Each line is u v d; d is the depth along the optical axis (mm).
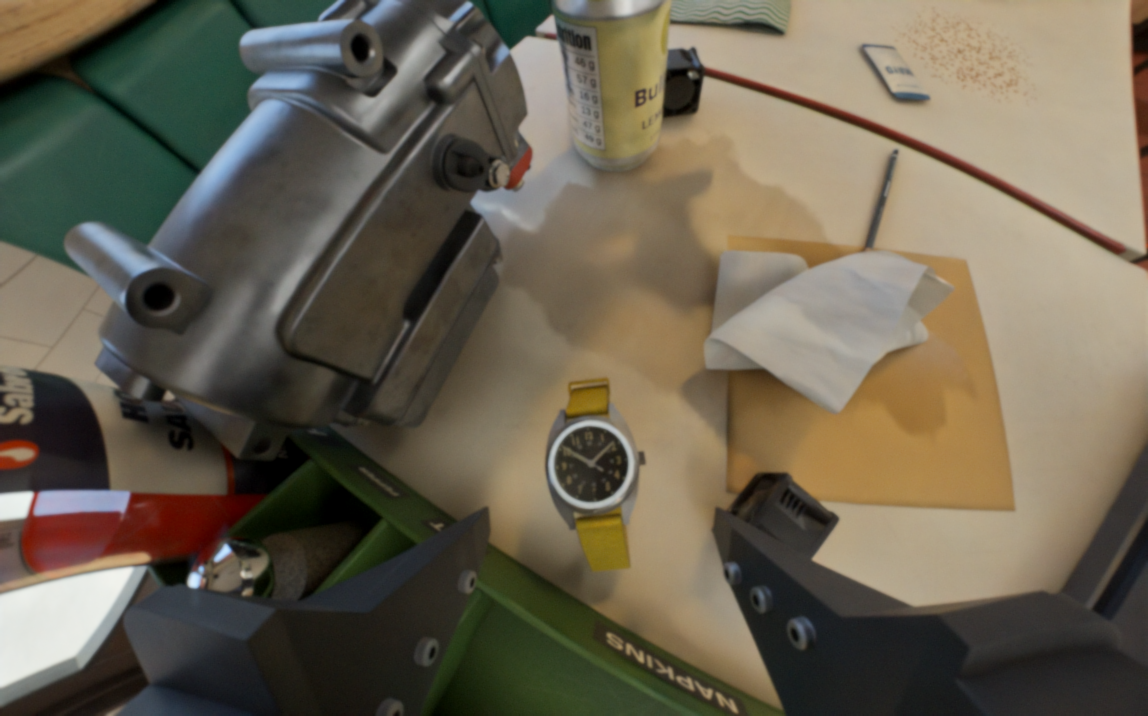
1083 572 135
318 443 173
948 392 180
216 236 93
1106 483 151
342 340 125
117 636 630
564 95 291
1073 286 191
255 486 145
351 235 114
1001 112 248
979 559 151
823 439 180
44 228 279
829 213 226
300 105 104
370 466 186
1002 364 181
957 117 248
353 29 93
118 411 97
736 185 240
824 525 133
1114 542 133
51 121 262
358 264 120
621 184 250
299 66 104
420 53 118
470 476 193
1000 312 191
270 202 100
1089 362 174
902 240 214
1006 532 153
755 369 196
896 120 250
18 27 242
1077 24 288
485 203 257
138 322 72
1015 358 181
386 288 136
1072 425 164
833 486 172
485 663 157
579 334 214
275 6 369
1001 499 158
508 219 249
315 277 109
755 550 85
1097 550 137
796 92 269
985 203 218
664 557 170
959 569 151
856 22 302
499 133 160
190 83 337
